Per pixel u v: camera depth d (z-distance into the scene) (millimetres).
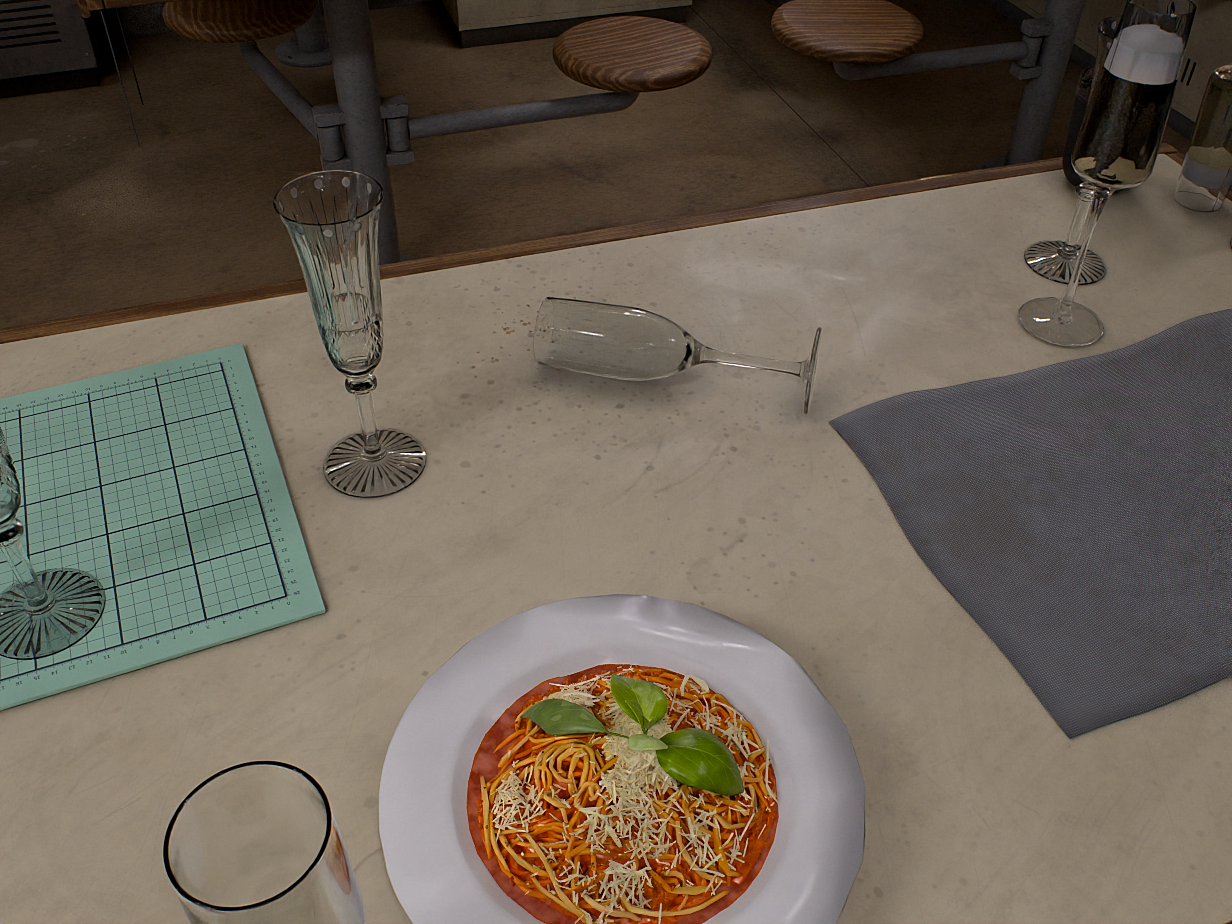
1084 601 719
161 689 659
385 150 2083
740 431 838
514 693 623
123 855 582
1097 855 590
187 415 836
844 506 781
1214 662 681
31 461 797
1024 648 690
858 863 543
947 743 640
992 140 2820
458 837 555
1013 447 827
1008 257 1023
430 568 733
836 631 700
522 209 2529
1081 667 679
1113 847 593
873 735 644
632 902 525
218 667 672
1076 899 572
